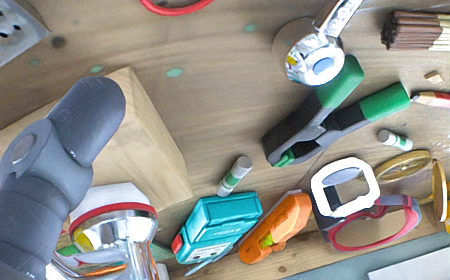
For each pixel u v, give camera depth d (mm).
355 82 190
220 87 184
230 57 161
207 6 120
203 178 298
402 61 207
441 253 779
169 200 231
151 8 105
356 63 186
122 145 147
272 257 665
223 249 455
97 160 149
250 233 531
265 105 219
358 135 313
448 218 700
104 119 74
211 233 365
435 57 209
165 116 191
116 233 172
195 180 296
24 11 77
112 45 119
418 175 516
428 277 759
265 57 170
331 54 148
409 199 528
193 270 545
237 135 246
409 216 539
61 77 121
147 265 184
